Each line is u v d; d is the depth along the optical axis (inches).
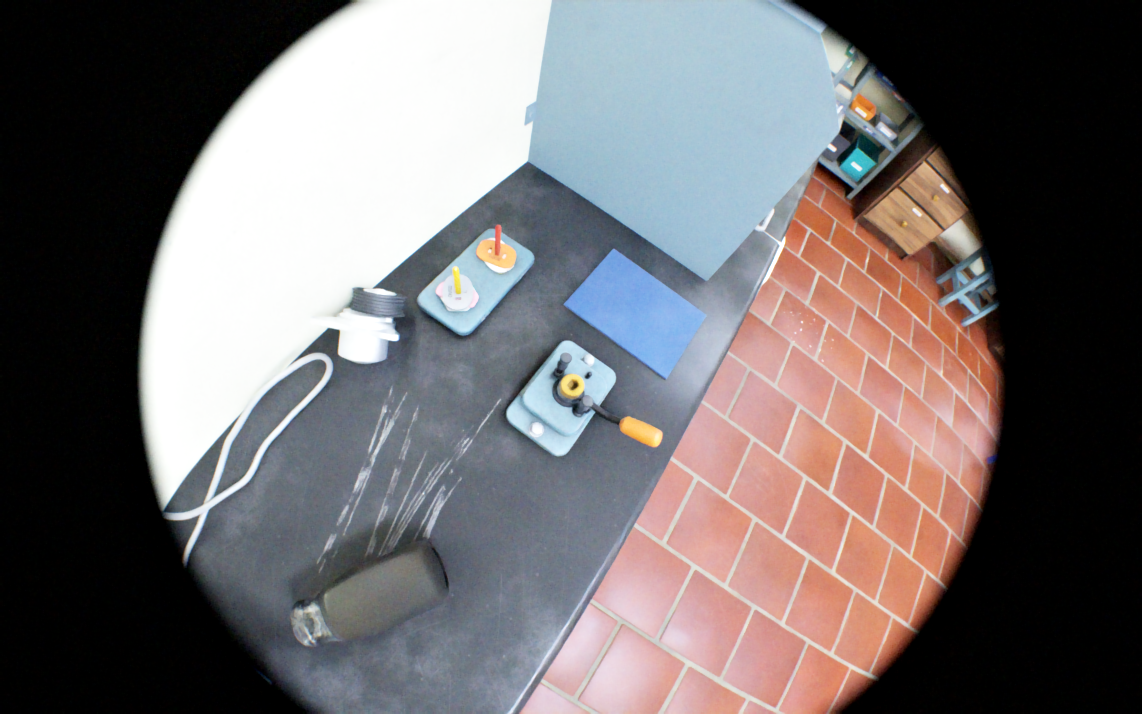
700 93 14.69
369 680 12.25
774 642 45.19
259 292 12.12
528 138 21.37
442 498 15.23
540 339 18.76
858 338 68.37
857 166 80.27
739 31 12.00
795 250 73.30
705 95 14.64
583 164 20.98
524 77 17.12
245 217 9.95
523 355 18.26
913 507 57.42
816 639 46.28
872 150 82.50
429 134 14.56
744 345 61.41
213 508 13.03
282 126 9.14
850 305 71.22
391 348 17.03
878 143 82.01
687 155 17.21
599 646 41.41
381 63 10.48
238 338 12.39
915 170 65.51
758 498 52.16
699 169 17.42
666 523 48.27
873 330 70.26
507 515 15.52
